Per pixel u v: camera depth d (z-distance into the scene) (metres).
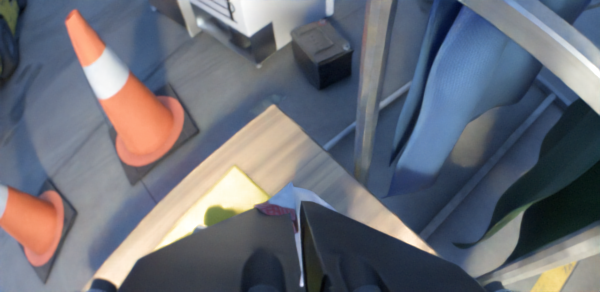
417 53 1.496
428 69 0.627
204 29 1.260
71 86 1.055
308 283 0.085
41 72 1.006
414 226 1.240
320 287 0.064
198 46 1.271
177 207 0.497
